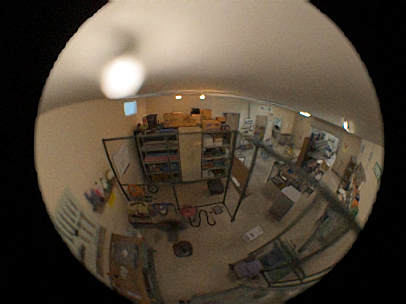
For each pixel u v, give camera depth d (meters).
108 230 0.781
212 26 0.142
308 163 2.646
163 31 0.144
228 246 1.569
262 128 6.837
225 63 0.413
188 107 4.546
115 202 1.319
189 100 4.431
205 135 3.258
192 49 0.275
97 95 0.695
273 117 6.079
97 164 1.054
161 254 1.237
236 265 1.115
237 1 0.051
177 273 0.894
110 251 0.496
